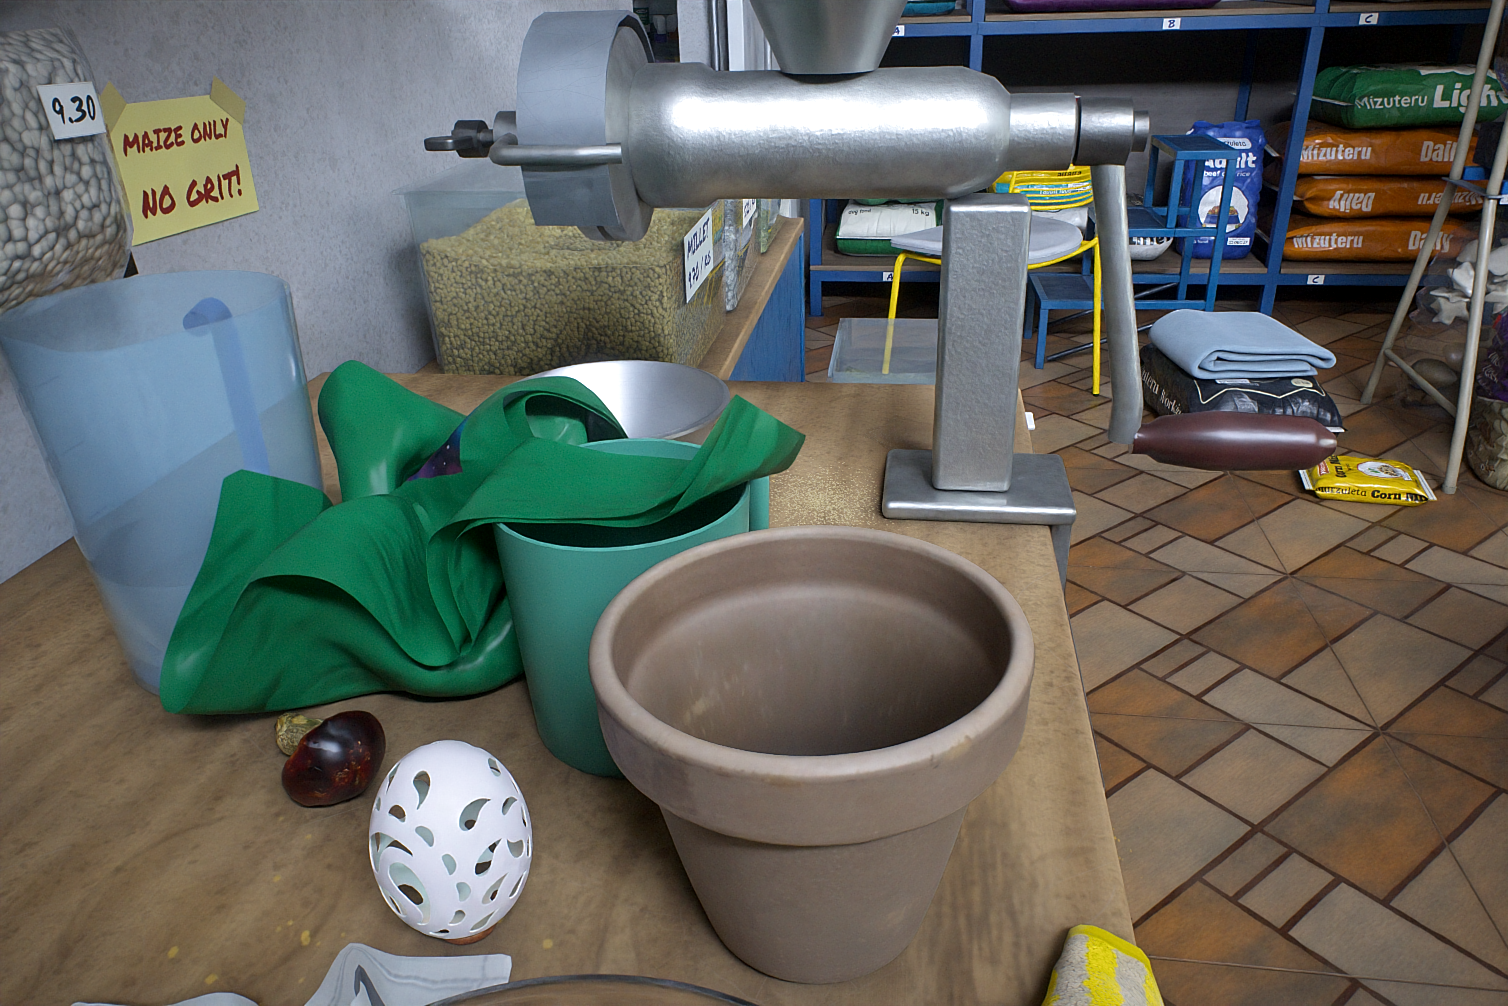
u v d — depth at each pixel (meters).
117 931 0.324
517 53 1.185
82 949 0.318
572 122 0.468
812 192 0.502
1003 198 0.504
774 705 0.337
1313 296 4.013
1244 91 4.087
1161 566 2.249
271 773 0.388
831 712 0.338
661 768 0.244
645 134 0.486
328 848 0.353
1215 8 3.411
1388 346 2.901
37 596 0.508
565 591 0.342
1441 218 2.636
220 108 0.688
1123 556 2.291
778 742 0.340
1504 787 1.623
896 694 0.326
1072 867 0.336
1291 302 3.951
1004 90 0.481
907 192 0.496
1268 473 2.641
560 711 0.372
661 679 0.305
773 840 0.240
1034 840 0.347
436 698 0.425
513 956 0.311
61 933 0.324
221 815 0.368
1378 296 3.988
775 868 0.259
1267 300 3.710
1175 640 2.001
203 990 0.304
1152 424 0.544
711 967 0.306
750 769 0.232
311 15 0.788
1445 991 1.307
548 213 0.493
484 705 0.420
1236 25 3.357
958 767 0.240
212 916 0.328
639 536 0.426
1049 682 0.423
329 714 0.418
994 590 0.291
